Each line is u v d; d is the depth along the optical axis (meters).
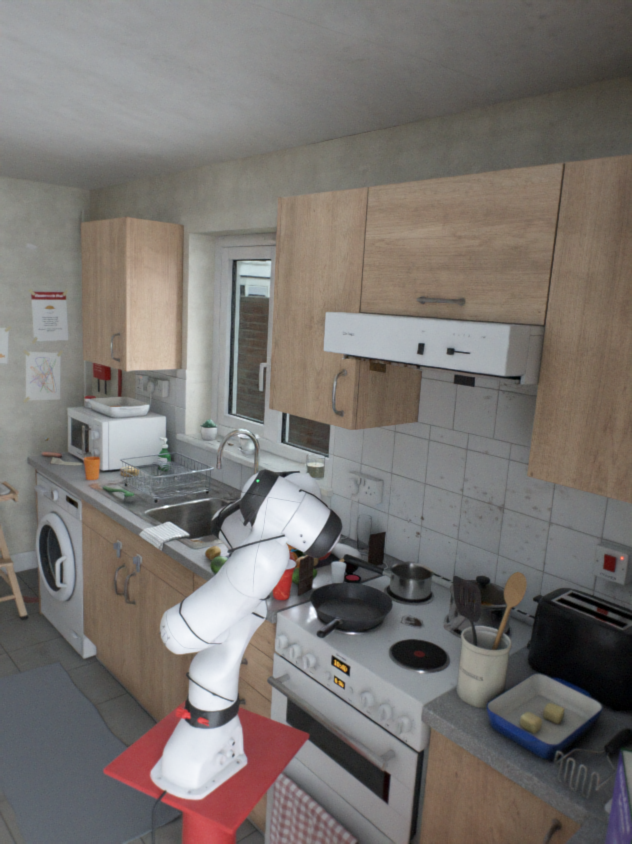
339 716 1.719
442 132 2.043
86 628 3.122
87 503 2.977
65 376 4.134
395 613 1.936
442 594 2.082
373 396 2.046
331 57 1.604
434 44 1.489
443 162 2.050
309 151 2.507
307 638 1.802
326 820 1.702
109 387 4.056
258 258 3.061
